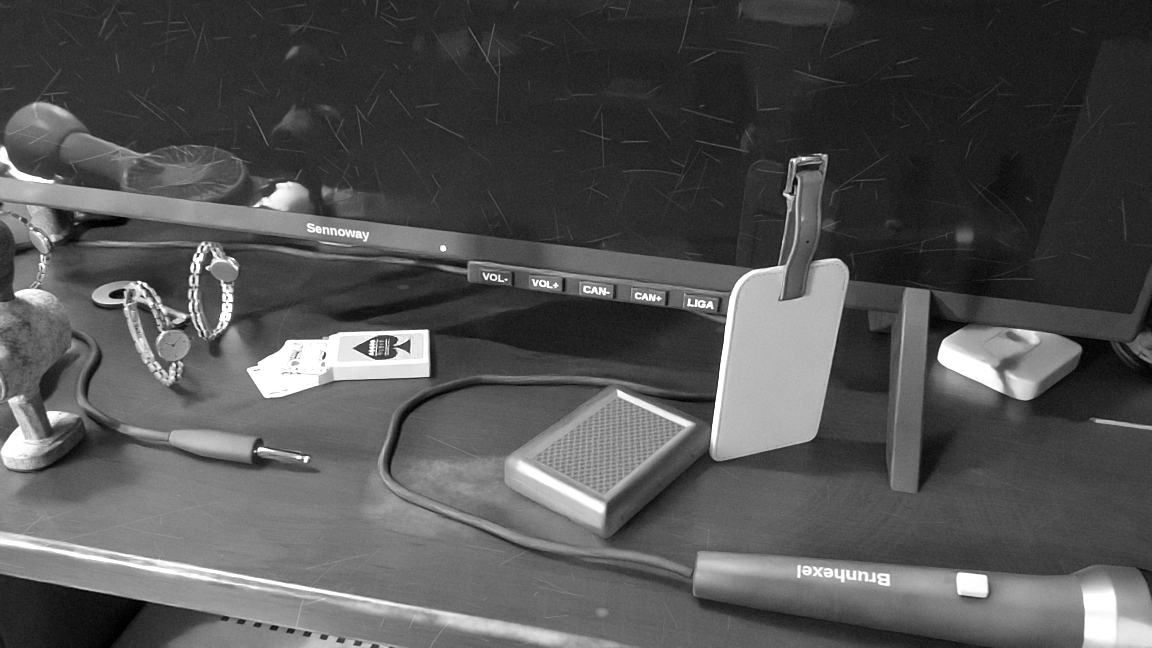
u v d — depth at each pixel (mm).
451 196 585
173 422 545
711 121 532
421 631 433
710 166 545
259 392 574
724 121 530
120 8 565
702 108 529
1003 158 511
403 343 609
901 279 556
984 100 499
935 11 482
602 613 434
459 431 549
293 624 448
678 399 585
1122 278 531
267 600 443
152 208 632
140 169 618
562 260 593
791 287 489
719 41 509
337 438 538
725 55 512
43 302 491
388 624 435
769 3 495
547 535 477
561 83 537
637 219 569
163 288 682
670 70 522
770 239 560
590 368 614
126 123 603
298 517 480
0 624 545
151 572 449
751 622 433
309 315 657
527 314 672
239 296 676
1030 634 401
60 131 615
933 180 524
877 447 553
